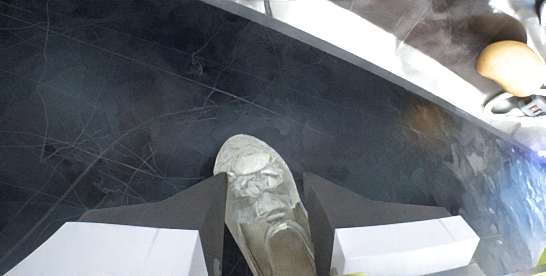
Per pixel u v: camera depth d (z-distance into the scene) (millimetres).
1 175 106
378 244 70
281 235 148
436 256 71
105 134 138
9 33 129
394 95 302
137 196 136
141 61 168
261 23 242
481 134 387
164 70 175
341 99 255
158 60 175
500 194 352
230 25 222
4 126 113
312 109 232
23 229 103
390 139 269
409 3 319
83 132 131
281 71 231
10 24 131
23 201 106
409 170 265
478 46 373
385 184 241
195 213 80
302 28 351
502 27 341
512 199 369
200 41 200
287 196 126
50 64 133
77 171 122
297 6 323
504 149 418
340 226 80
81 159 126
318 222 98
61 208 112
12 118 115
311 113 229
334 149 227
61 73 135
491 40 362
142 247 59
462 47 377
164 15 191
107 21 163
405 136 283
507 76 343
